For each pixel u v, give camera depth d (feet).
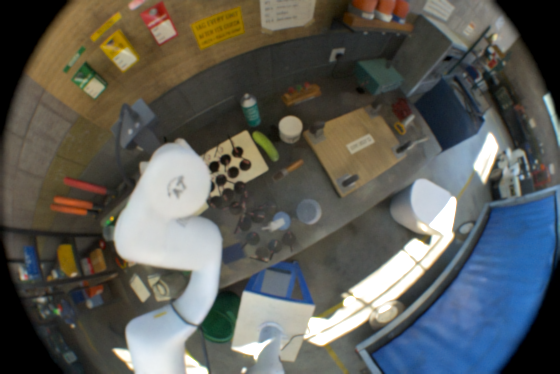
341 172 2.313
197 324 0.488
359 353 2.864
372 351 2.811
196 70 1.480
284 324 1.971
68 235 1.820
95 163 1.532
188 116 2.156
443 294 2.779
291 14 1.246
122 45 0.608
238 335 1.922
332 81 2.719
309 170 2.400
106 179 1.961
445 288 3.052
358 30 1.364
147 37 0.770
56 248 1.626
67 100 0.539
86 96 0.732
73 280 1.433
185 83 1.617
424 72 2.218
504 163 4.386
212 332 3.397
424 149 2.490
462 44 1.198
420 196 3.808
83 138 1.081
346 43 2.041
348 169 2.321
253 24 1.238
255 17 1.157
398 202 4.589
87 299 3.591
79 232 2.251
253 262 2.173
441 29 1.175
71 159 1.080
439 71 2.180
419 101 4.457
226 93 2.169
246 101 1.978
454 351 0.995
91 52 0.439
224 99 2.274
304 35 1.625
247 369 1.221
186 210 0.513
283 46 1.775
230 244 2.215
